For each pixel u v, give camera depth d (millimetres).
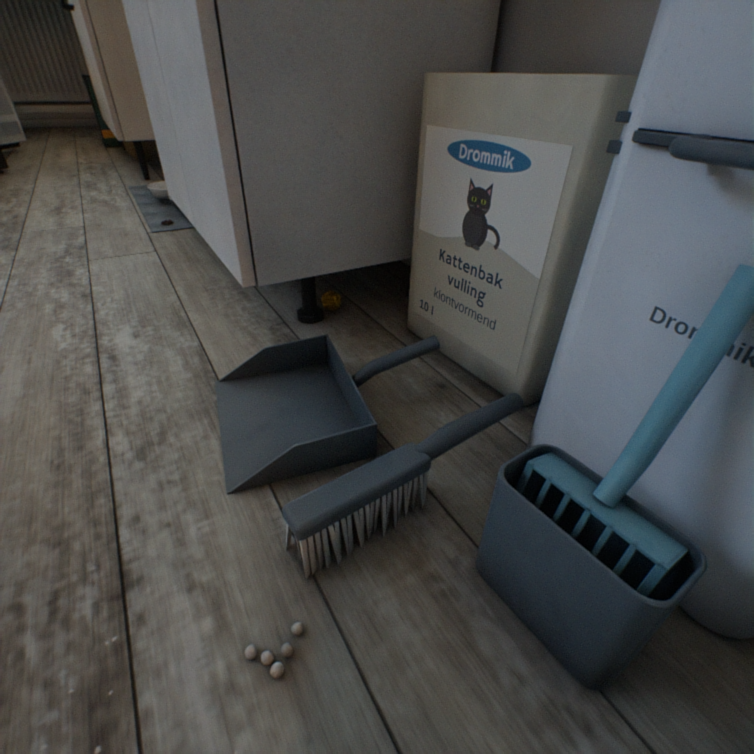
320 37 470
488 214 469
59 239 998
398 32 508
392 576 342
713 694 280
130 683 278
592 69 489
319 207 566
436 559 355
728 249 240
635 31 443
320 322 691
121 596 324
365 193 589
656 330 287
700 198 245
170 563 347
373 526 379
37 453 443
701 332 235
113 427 477
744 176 225
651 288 283
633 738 261
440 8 518
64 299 739
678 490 301
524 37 550
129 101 1399
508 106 410
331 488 340
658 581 236
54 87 2723
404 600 326
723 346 229
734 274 225
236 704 270
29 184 1463
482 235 485
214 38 427
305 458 415
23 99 2679
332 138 530
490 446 465
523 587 297
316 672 286
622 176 282
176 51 528
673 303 273
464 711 270
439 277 569
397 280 840
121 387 538
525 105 396
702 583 302
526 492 315
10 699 270
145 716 264
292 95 485
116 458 439
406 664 291
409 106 559
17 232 1035
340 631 308
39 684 277
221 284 806
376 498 346
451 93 462
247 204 519
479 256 499
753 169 193
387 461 365
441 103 478
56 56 2659
